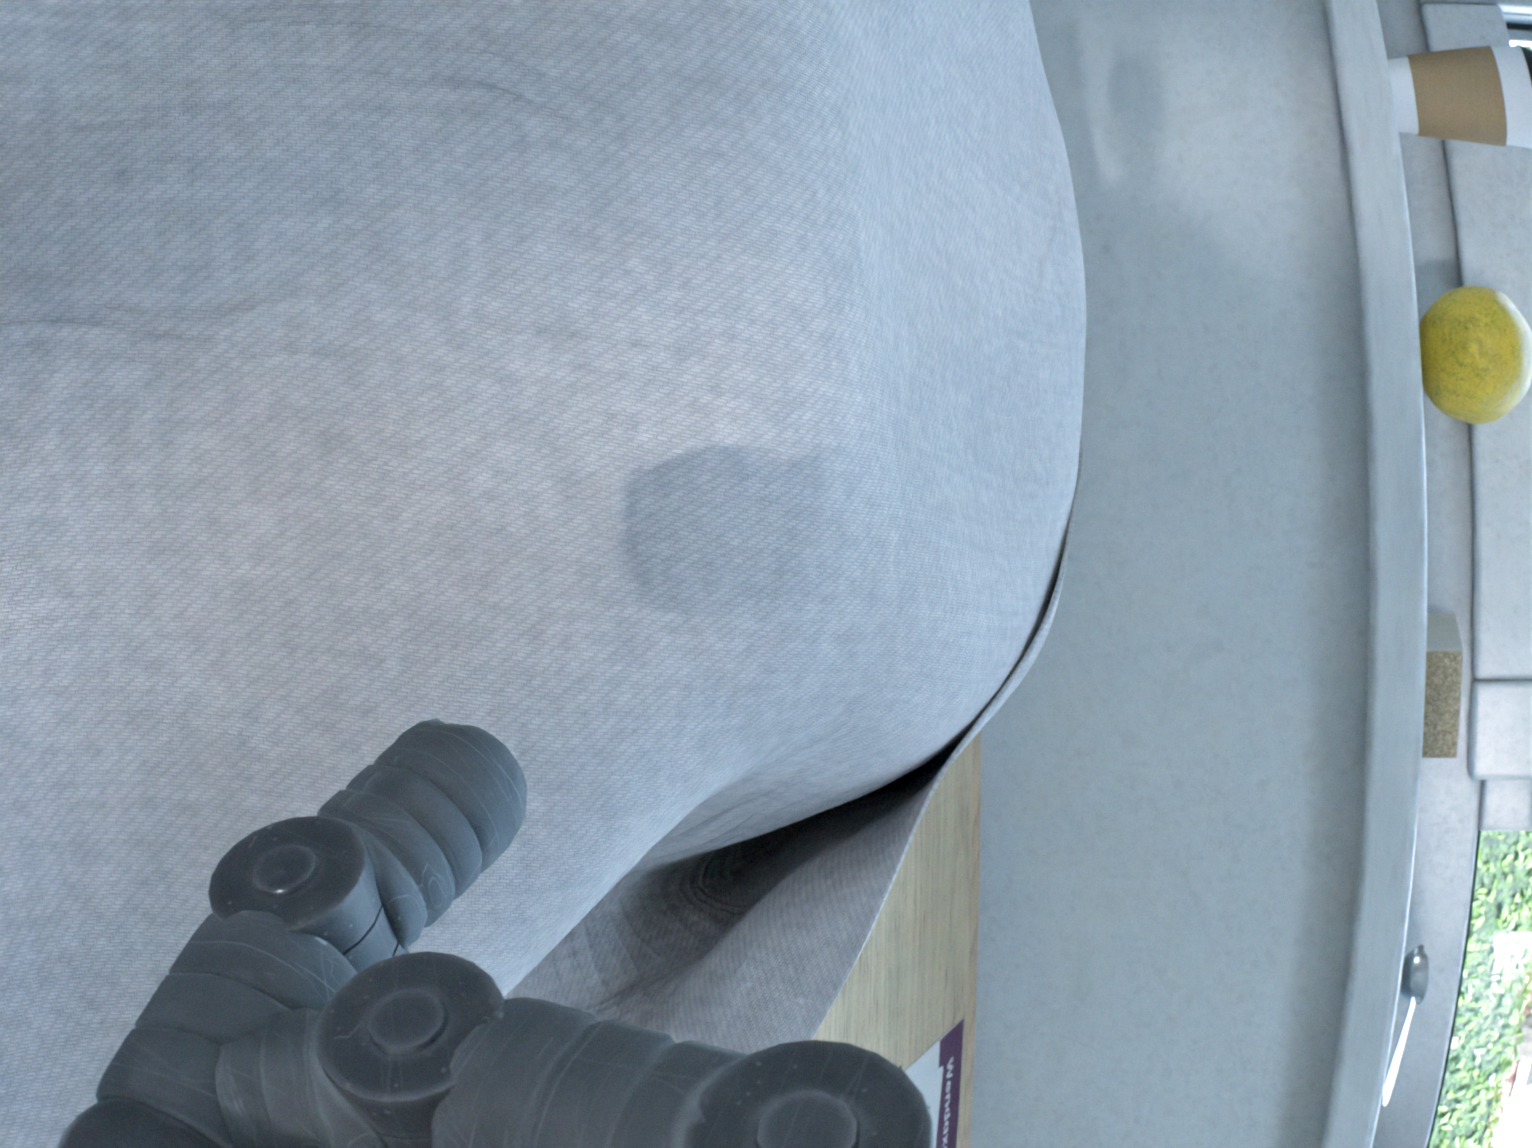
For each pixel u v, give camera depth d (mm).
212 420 195
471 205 192
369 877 114
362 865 113
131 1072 93
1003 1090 715
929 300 292
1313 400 629
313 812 213
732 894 366
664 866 345
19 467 181
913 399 278
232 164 174
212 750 209
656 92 203
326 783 214
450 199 190
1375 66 570
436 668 218
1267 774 644
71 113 163
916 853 579
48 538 186
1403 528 577
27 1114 181
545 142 196
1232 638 653
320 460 204
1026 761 708
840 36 234
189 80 174
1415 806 577
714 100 208
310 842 117
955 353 308
